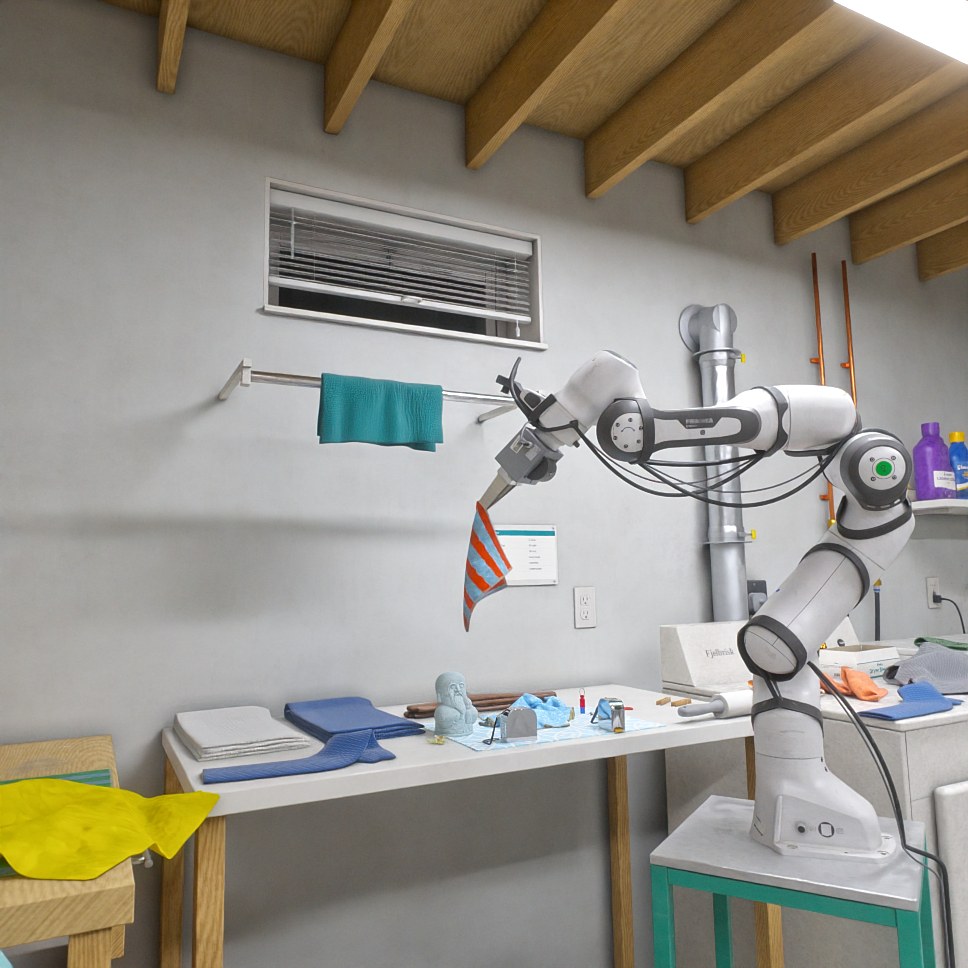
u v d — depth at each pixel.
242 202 1.878
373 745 1.399
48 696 1.579
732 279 2.617
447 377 2.080
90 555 1.643
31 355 1.635
